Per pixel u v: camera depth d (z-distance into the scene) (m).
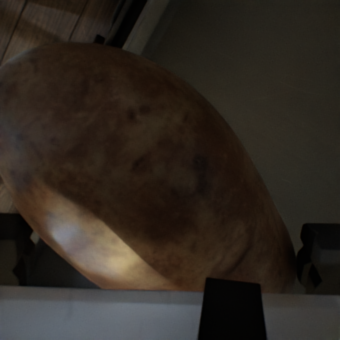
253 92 0.226
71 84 0.103
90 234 0.109
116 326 0.081
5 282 0.128
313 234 0.135
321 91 0.226
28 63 0.106
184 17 0.211
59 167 0.102
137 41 0.195
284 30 0.213
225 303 0.085
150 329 0.081
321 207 0.255
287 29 0.213
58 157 0.102
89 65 0.105
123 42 0.522
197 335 0.080
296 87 0.225
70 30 0.996
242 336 0.074
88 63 0.105
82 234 0.111
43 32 0.998
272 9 0.209
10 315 0.082
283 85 0.225
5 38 1.004
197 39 0.215
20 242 0.128
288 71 0.222
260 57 0.219
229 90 0.226
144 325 0.081
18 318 0.082
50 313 0.083
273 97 0.227
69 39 1.012
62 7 0.975
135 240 0.106
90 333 0.079
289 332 0.081
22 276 0.131
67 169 0.102
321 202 0.253
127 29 0.516
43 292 0.089
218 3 0.208
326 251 0.126
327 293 0.130
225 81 0.224
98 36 0.912
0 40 1.005
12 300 0.086
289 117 0.232
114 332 0.080
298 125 0.234
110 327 0.081
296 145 0.239
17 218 0.133
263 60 0.219
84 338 0.078
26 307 0.084
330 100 0.228
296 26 0.212
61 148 0.101
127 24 0.514
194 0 0.207
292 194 0.251
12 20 0.987
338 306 0.088
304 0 0.207
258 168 0.244
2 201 1.183
